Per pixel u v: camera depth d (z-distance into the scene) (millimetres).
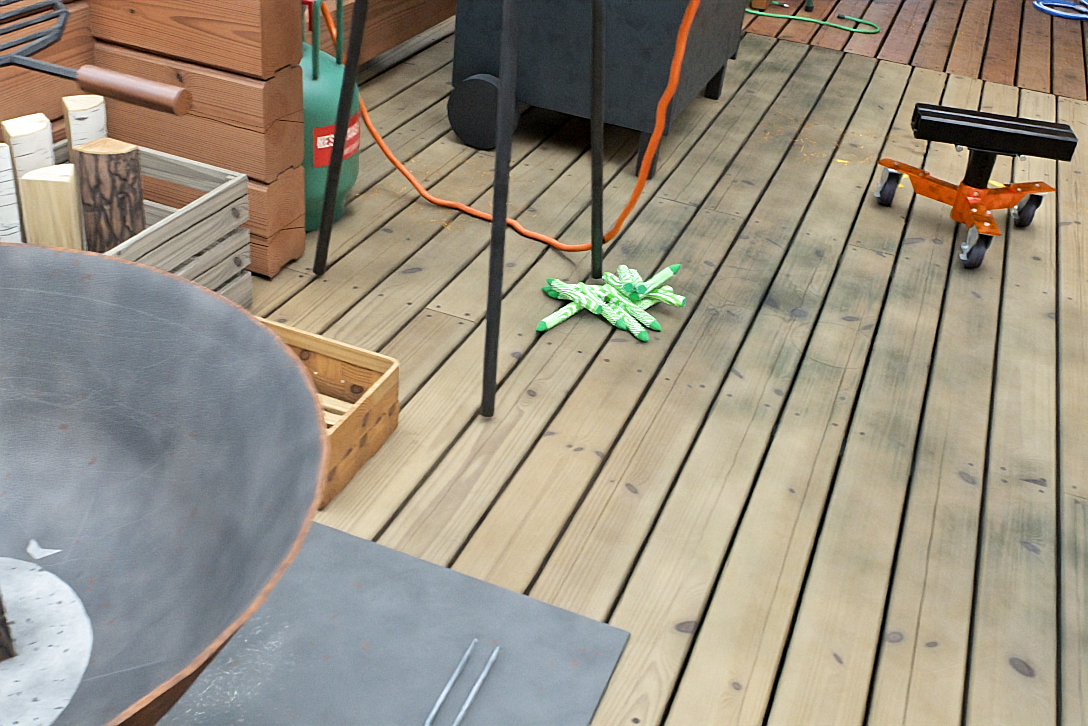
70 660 887
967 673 1298
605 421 1611
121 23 1711
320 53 1940
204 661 651
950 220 2340
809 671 1249
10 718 838
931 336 1917
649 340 1813
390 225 2066
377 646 1209
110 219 1518
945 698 1236
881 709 1213
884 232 2257
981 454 1636
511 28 1364
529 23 2289
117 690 843
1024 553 1457
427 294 1867
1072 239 2321
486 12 2311
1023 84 3207
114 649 886
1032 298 2077
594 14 1662
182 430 976
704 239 2147
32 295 1014
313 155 1915
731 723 1178
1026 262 2206
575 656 1225
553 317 1809
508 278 1939
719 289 1984
